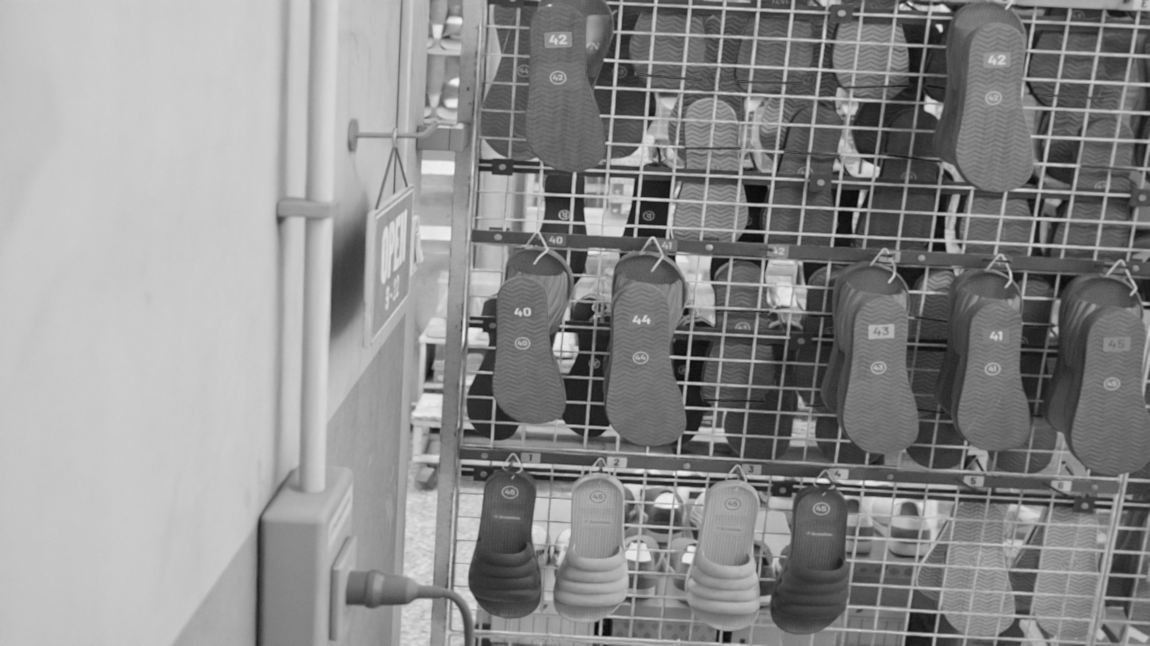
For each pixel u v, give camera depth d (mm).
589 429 2499
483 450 2369
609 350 2343
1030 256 2255
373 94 1663
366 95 1613
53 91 682
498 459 2373
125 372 825
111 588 830
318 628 1236
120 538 840
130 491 852
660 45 2206
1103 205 2236
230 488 1106
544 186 2373
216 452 1053
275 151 1171
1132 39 2167
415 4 1973
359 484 1796
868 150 2348
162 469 916
